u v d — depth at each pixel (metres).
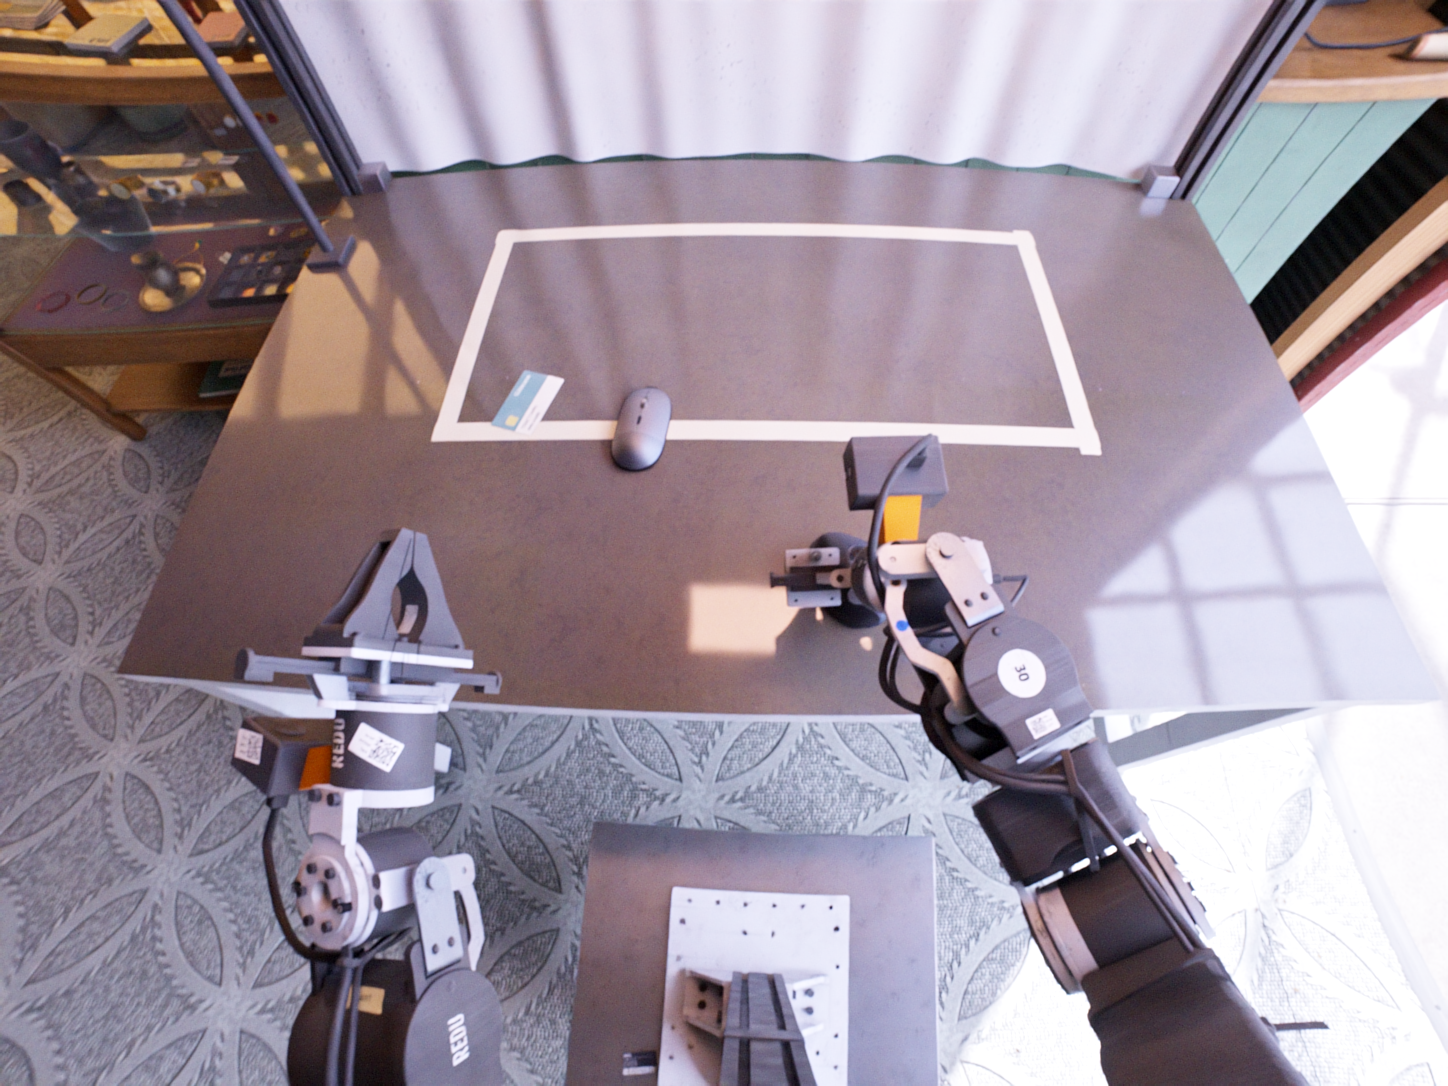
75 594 1.497
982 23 0.776
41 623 1.460
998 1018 1.072
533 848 1.233
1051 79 0.839
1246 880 1.160
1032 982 1.098
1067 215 0.908
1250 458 0.703
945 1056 1.047
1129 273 0.849
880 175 0.948
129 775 1.286
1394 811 1.209
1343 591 0.622
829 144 0.954
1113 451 0.709
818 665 0.604
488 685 0.417
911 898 0.774
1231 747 1.284
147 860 1.205
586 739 1.335
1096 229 0.894
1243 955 1.100
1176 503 0.676
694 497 0.688
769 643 0.615
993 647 0.343
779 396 0.748
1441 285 1.131
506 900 1.186
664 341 0.791
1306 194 1.037
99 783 1.278
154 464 1.688
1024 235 0.883
